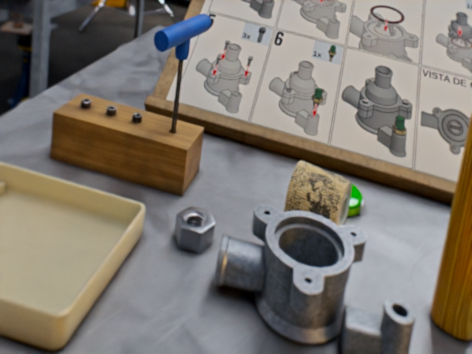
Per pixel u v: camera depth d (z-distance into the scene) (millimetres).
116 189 500
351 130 638
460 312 409
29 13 2195
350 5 755
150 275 409
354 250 410
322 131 636
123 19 4269
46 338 335
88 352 342
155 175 509
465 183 398
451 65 699
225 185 540
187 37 496
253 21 732
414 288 455
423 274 474
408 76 687
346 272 384
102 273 376
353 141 629
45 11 2187
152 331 364
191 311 385
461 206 401
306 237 428
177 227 447
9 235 418
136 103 673
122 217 449
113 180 512
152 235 450
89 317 365
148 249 434
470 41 724
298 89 669
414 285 459
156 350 351
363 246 414
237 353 360
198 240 438
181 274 416
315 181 479
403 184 599
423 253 502
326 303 378
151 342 356
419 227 541
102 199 450
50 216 445
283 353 367
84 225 442
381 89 674
